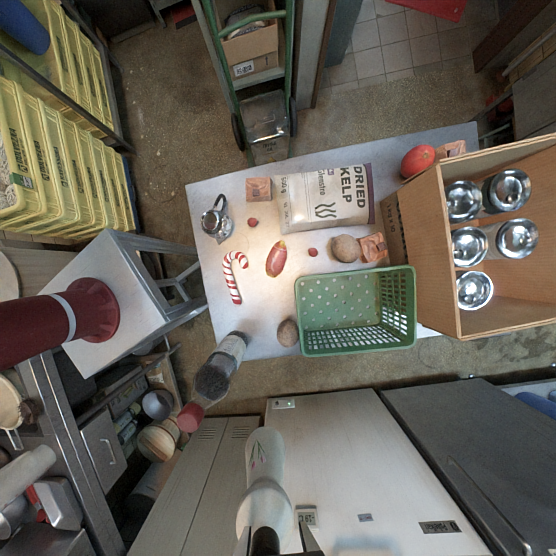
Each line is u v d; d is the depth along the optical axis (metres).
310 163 0.373
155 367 1.118
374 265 0.384
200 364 1.337
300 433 0.936
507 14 0.735
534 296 0.280
